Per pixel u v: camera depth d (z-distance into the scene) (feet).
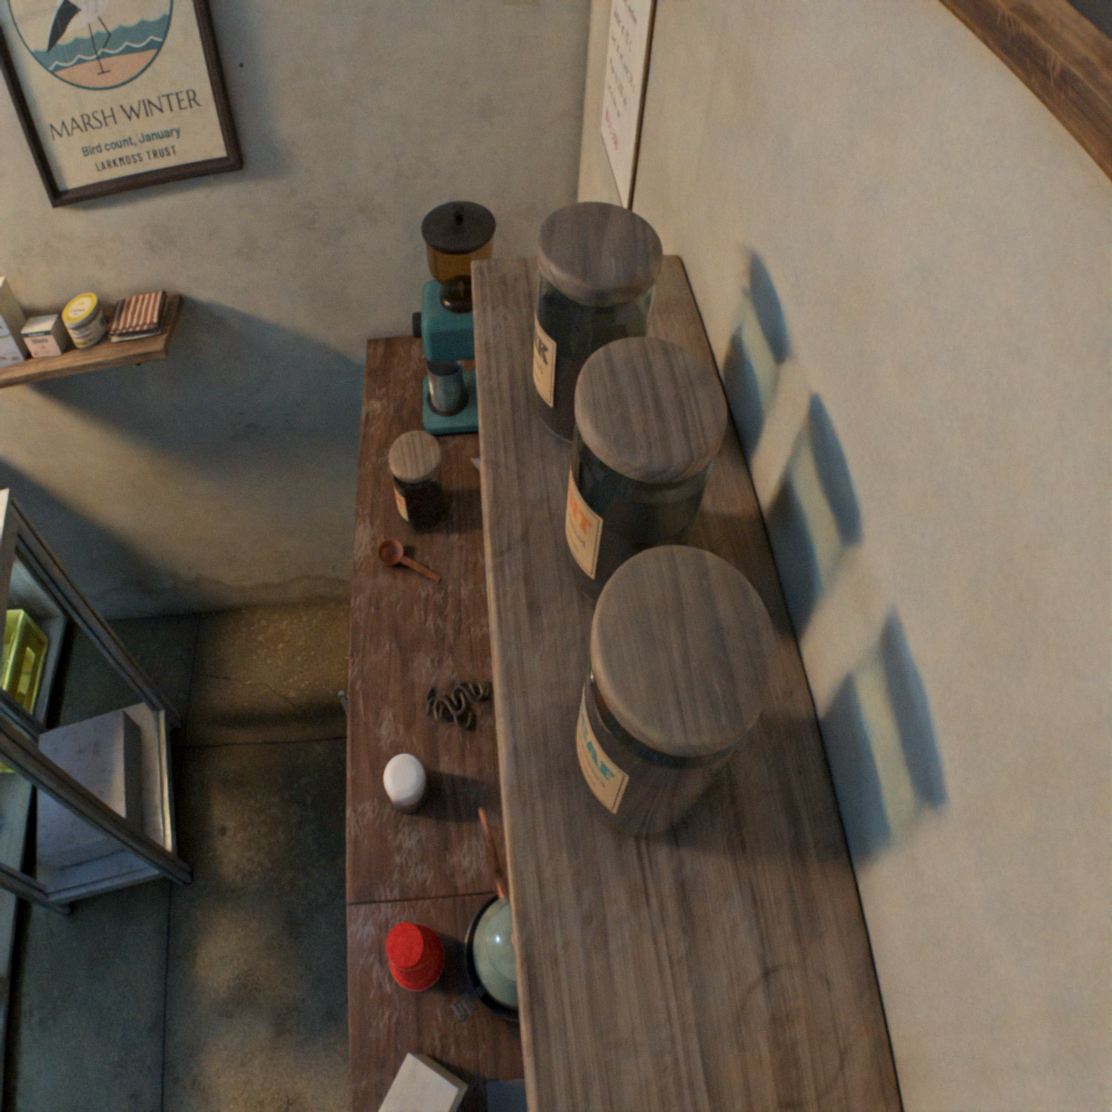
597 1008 1.175
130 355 3.932
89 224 3.691
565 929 1.241
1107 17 0.532
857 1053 1.141
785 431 1.567
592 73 3.444
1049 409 0.755
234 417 5.123
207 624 6.916
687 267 2.185
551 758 1.401
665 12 2.124
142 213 3.739
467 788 3.344
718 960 1.224
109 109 3.191
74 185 3.453
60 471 5.159
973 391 0.903
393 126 3.695
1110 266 0.626
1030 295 0.764
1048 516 0.772
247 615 7.003
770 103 1.452
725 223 1.818
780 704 1.486
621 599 1.059
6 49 2.742
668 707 0.978
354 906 3.028
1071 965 0.716
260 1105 4.838
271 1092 4.901
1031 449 0.795
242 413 5.109
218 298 4.320
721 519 1.716
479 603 3.840
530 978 1.194
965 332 0.906
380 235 4.217
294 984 5.350
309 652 6.858
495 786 3.358
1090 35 0.555
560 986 1.190
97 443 5.027
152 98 3.221
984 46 0.764
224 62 3.209
